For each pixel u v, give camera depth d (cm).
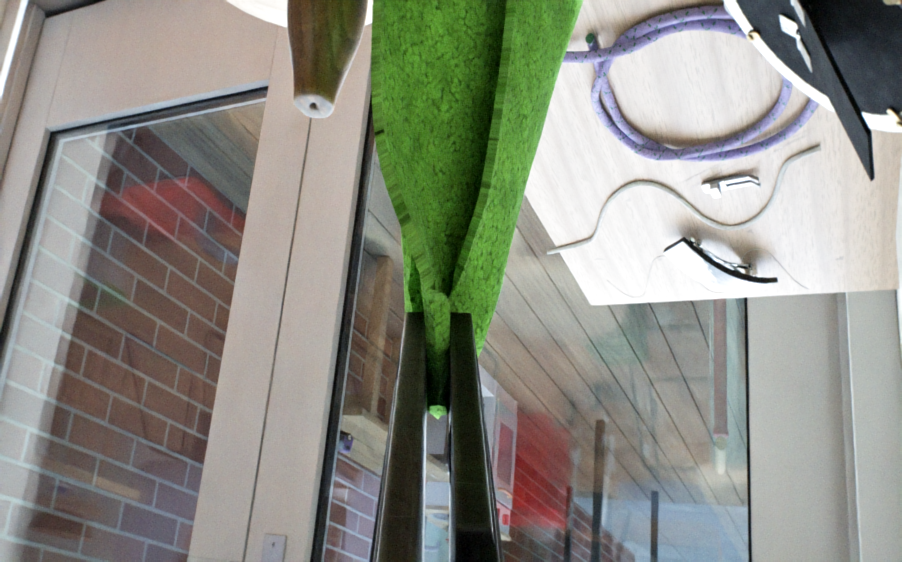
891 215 59.7
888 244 63.1
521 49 17.7
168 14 174.8
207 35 166.9
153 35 174.9
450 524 14.4
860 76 36.0
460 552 10.2
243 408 134.2
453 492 11.8
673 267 71.3
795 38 37.9
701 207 62.5
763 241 65.4
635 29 46.7
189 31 169.9
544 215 66.9
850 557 88.2
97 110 175.7
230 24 164.8
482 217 17.0
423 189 17.0
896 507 85.0
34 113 185.8
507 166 17.6
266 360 135.1
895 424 87.3
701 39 47.2
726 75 49.5
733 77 49.6
